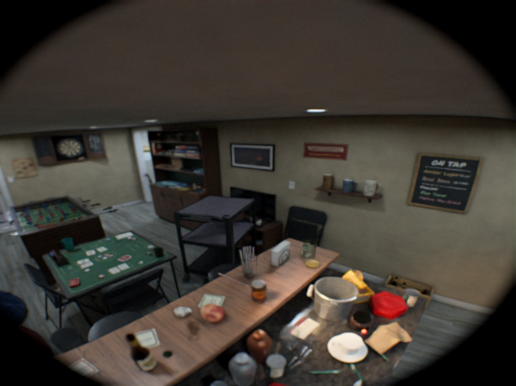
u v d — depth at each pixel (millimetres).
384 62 389
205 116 2154
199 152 3251
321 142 2439
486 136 1559
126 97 778
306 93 809
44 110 938
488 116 1445
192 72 475
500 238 1672
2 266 2767
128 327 902
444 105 1027
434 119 1754
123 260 1955
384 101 998
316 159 2535
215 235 2525
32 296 2245
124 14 196
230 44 312
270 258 1441
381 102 1042
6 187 3640
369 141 2140
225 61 401
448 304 2061
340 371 807
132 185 5343
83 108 1007
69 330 1621
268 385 763
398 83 577
